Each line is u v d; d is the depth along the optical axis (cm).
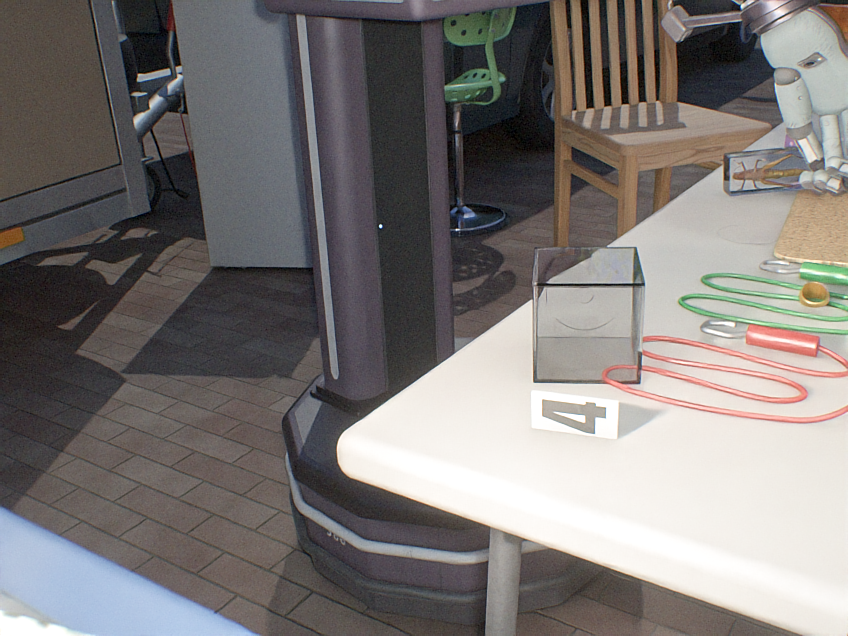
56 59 220.3
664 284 84.2
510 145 451.7
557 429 61.3
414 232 160.6
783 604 47.5
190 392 228.7
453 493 57.9
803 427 60.5
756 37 662.0
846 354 69.7
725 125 260.4
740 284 83.3
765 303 79.2
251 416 216.2
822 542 49.7
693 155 255.1
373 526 141.8
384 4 113.7
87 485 192.6
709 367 68.4
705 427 61.1
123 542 174.1
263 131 286.6
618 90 289.9
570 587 149.2
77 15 222.7
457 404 65.5
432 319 169.3
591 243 315.5
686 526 51.5
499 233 329.8
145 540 174.4
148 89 344.1
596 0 281.5
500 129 485.5
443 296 169.9
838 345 71.2
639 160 250.1
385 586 144.2
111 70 233.0
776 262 85.6
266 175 292.0
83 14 224.0
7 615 15.4
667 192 307.1
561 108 283.2
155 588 17.0
